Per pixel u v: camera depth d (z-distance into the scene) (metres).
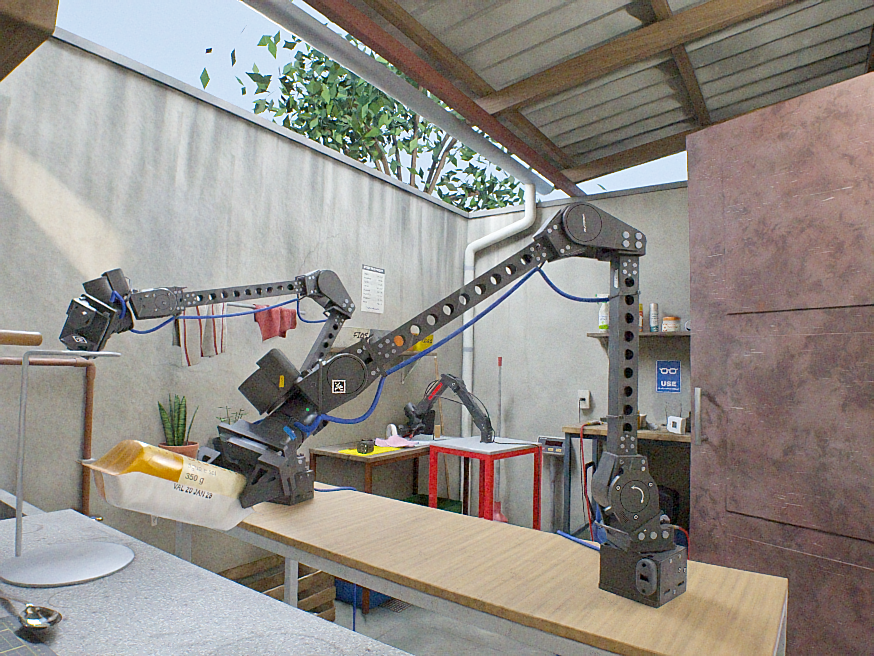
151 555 0.778
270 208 2.595
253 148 2.515
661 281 3.312
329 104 4.751
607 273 3.506
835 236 1.580
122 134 2.005
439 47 2.303
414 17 2.231
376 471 3.202
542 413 3.693
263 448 0.628
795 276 1.673
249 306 2.349
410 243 3.527
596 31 2.384
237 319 2.431
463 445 2.772
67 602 0.607
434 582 0.809
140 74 2.058
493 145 3.222
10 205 1.694
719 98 3.041
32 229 1.750
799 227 1.669
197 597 0.646
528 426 3.744
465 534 1.048
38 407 1.756
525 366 3.788
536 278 3.786
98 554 0.752
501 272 0.769
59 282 1.820
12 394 1.692
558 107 3.027
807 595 1.577
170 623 0.576
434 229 3.761
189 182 2.241
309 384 0.691
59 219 1.821
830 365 1.575
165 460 0.533
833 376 1.566
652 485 0.758
